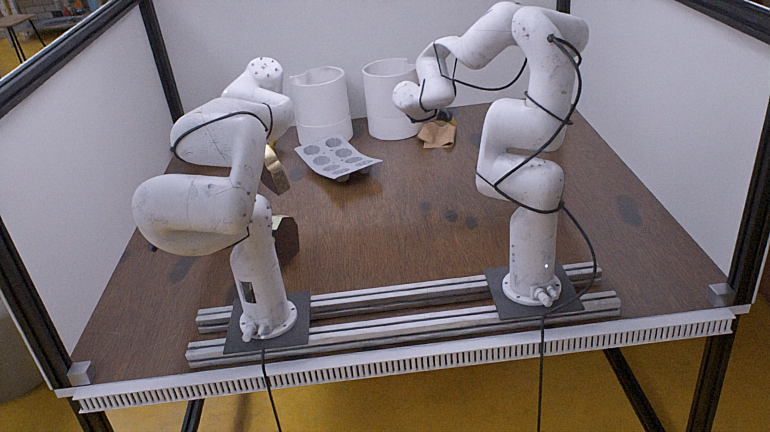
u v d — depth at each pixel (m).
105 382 1.331
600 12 1.975
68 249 1.464
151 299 1.567
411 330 1.328
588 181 1.853
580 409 2.208
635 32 1.743
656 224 1.629
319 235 1.745
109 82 1.816
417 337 1.339
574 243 1.593
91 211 1.604
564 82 1.173
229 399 2.412
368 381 2.420
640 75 1.744
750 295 1.328
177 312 1.512
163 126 2.246
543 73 1.176
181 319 1.488
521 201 1.238
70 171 1.519
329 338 1.324
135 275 1.666
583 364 2.386
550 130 1.188
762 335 2.422
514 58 2.367
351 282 1.546
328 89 2.129
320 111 2.159
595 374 2.338
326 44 2.290
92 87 1.699
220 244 1.030
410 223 1.751
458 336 1.345
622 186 1.809
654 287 1.418
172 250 0.973
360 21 2.256
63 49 1.474
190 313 1.504
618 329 1.319
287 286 1.558
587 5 2.078
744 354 2.349
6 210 1.239
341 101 2.184
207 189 0.908
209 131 0.952
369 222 1.778
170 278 1.638
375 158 2.126
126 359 1.387
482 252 1.599
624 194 1.771
